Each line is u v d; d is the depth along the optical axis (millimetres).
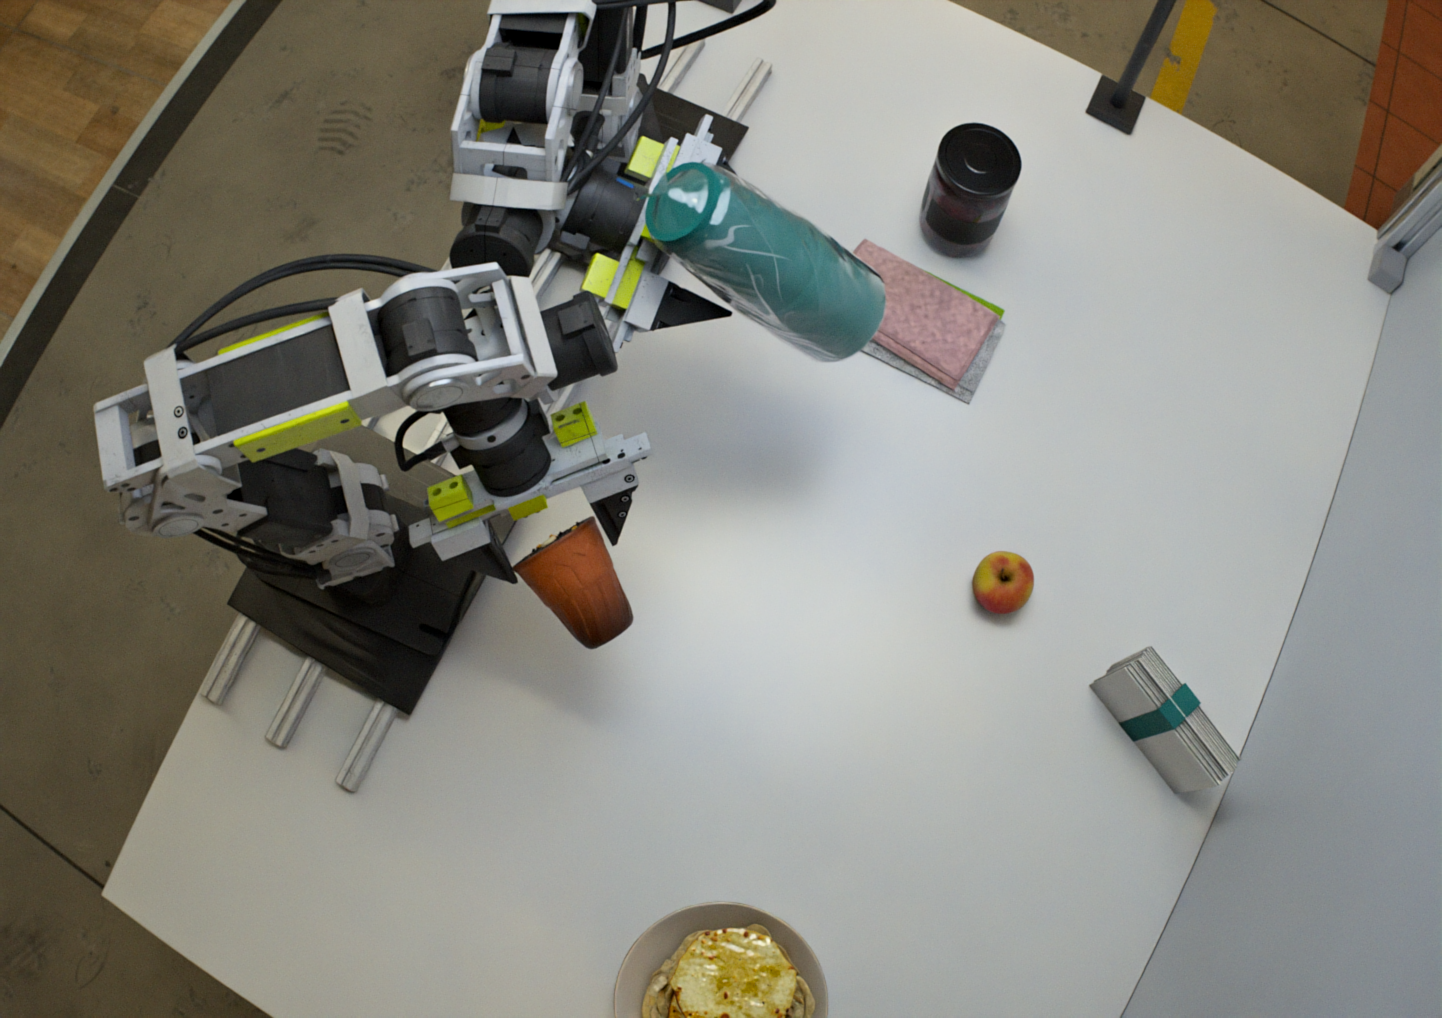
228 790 1200
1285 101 2317
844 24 1428
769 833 1203
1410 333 1239
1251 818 1108
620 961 1170
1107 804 1213
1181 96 2306
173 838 1185
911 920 1183
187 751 1208
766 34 1422
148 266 2182
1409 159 2297
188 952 1156
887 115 1396
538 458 957
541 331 866
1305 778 1026
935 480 1291
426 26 2314
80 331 2149
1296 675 1173
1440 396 1081
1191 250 1364
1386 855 800
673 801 1209
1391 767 864
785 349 1323
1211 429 1311
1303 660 1172
